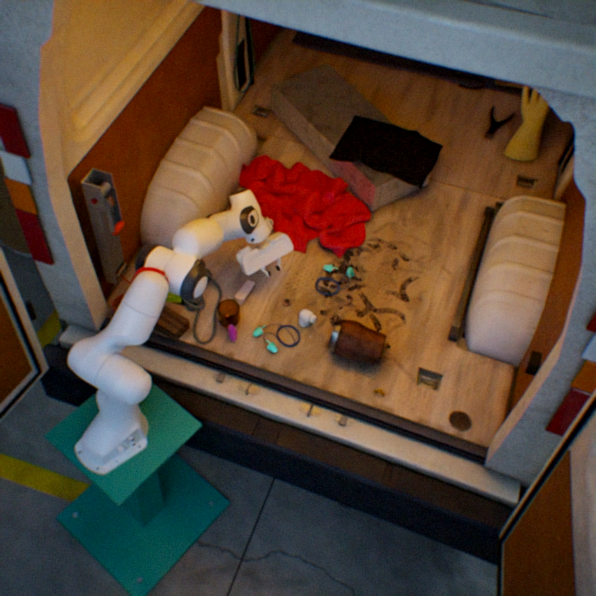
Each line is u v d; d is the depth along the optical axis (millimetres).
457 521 2305
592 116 1354
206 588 2663
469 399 2465
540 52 1226
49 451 2957
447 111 3407
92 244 2484
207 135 2909
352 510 2857
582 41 1207
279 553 2746
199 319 2617
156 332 2579
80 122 2238
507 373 2536
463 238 2920
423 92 3487
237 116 3044
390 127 3092
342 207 2988
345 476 2365
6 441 2978
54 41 1761
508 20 1239
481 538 2327
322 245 2826
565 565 1585
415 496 2315
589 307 1691
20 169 2039
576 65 1223
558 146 3281
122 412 2161
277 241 2580
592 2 1296
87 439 2243
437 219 2979
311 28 1337
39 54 1724
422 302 2710
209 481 2902
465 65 1285
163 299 2055
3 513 2804
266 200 2977
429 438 2390
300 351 2551
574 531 1577
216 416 2453
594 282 1633
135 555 2711
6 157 2022
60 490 2861
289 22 1344
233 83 3272
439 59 1293
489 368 2545
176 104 2814
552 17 1254
